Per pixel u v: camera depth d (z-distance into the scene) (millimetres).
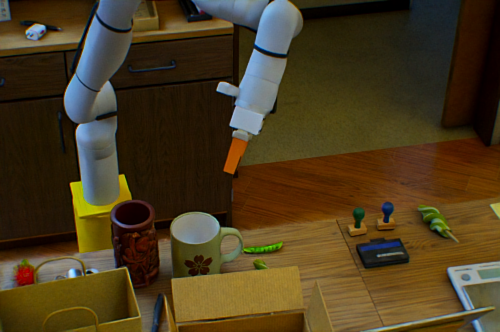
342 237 2048
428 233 2059
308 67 4225
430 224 2082
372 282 1942
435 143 3788
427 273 1963
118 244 1858
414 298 1907
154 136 3061
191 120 3052
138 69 2897
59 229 3215
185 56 2902
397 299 1905
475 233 2060
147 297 1906
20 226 3174
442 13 4612
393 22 4542
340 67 4226
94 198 2383
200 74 2953
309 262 1987
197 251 1857
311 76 4168
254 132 1849
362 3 4565
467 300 1875
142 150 3085
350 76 4169
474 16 3550
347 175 3626
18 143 2972
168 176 3171
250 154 3726
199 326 1767
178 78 2945
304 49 4344
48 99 2898
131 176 3140
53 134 2978
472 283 1912
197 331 1774
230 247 2021
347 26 4510
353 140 3801
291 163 3683
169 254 2004
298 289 1798
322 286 1932
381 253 1986
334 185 3579
